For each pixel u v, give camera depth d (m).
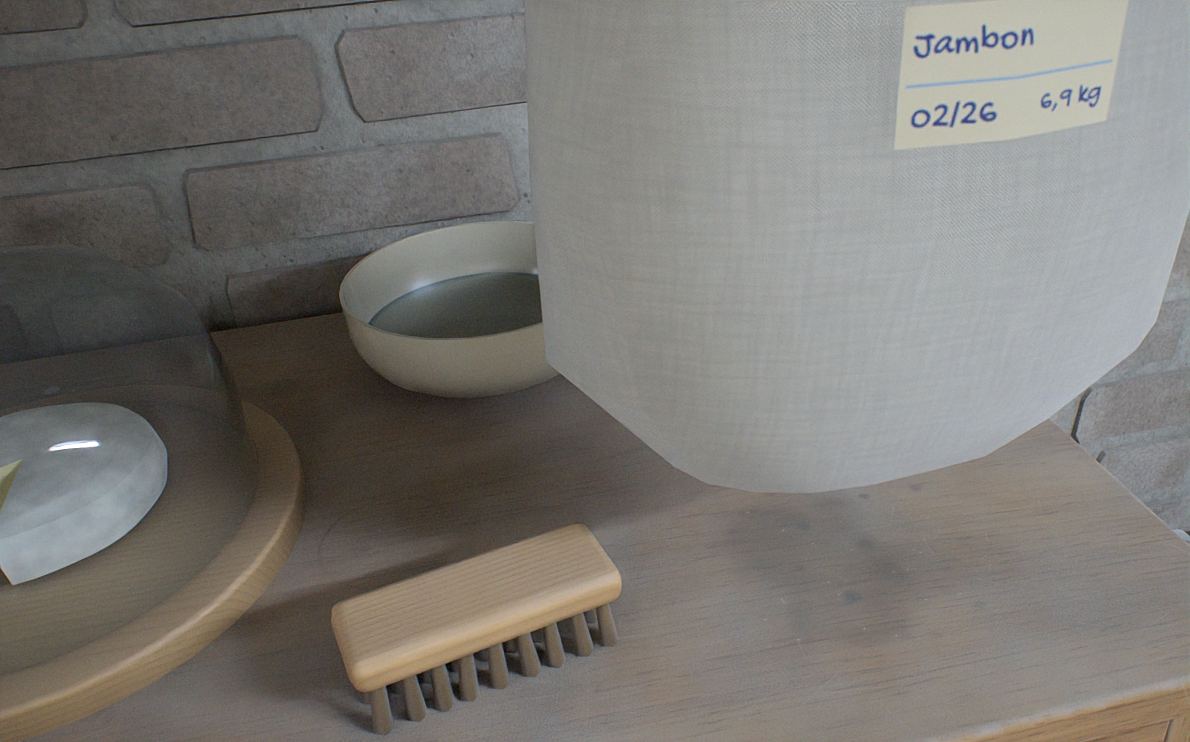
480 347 0.543
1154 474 0.990
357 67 0.649
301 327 0.688
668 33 0.273
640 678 0.413
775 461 0.355
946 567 0.458
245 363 0.650
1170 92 0.296
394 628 0.391
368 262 0.636
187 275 0.691
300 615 0.455
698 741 0.386
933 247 0.293
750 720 0.393
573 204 0.307
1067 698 0.393
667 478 0.524
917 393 0.332
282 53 0.634
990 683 0.401
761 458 0.354
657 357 0.328
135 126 0.635
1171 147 0.304
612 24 0.279
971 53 0.263
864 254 0.293
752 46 0.268
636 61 0.281
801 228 0.287
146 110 0.632
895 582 0.452
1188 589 0.438
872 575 0.456
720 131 0.279
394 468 0.545
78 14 0.600
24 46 0.605
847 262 0.295
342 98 0.659
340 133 0.669
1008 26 0.261
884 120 0.274
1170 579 0.444
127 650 0.420
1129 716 0.398
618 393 0.348
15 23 0.595
